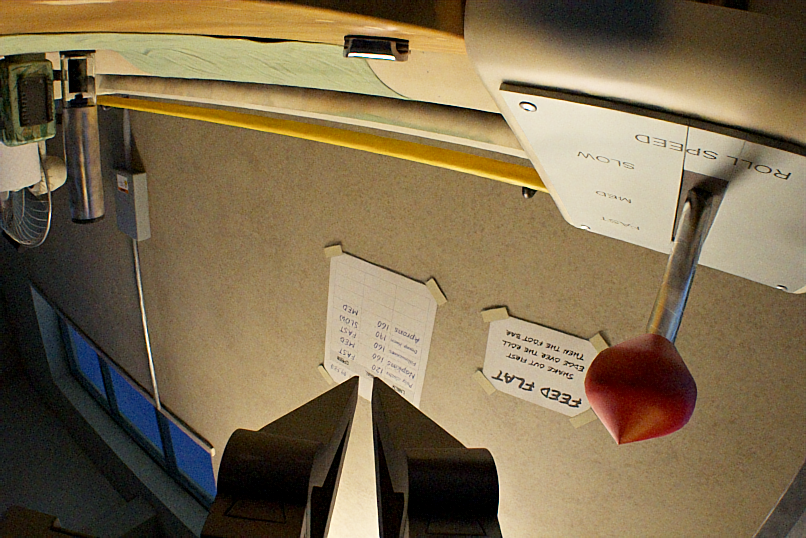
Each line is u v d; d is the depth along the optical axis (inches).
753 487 23.61
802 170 4.31
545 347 29.71
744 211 6.11
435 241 32.41
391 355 37.36
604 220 9.82
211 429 59.16
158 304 58.10
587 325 27.78
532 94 5.65
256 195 41.51
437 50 10.95
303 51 14.73
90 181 24.50
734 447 23.94
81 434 105.80
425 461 4.00
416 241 33.28
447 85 13.45
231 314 48.68
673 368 4.74
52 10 3.10
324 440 4.71
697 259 5.90
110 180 57.91
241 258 45.12
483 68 5.76
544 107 5.84
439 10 5.28
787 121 3.93
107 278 66.35
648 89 4.68
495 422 33.49
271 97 25.68
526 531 34.46
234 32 7.85
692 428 25.28
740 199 5.81
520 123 6.66
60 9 3.09
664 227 8.52
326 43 12.11
